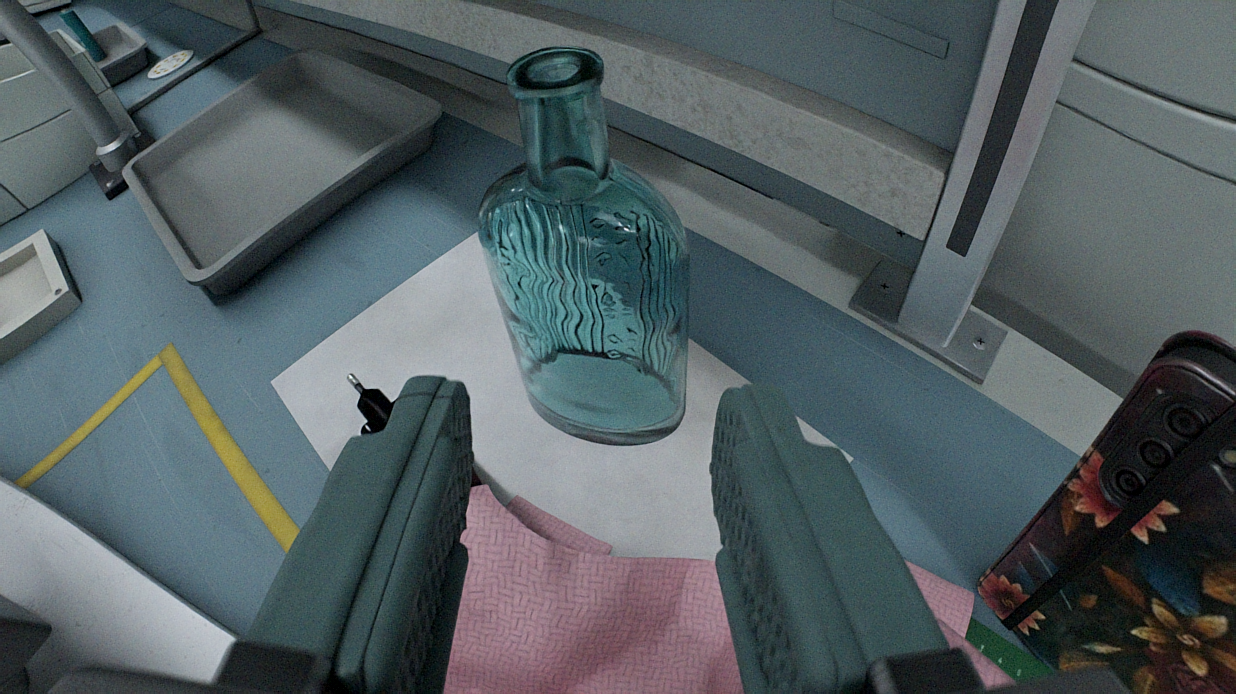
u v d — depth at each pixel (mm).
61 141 454
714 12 285
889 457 273
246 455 291
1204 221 262
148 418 308
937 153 249
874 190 272
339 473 87
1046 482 257
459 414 117
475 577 213
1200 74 227
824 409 290
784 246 356
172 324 350
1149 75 241
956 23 210
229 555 259
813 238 359
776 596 76
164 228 363
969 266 262
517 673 215
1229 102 227
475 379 311
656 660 226
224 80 557
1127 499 147
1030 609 202
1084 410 280
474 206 388
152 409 311
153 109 547
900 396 291
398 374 315
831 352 308
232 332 341
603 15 333
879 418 285
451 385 115
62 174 467
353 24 521
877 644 63
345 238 380
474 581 213
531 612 215
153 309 360
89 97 415
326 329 337
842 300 331
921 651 62
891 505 259
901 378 297
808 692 63
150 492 279
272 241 360
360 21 509
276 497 277
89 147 476
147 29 726
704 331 320
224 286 348
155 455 293
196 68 585
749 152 308
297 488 279
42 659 216
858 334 313
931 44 222
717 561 111
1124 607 160
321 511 80
